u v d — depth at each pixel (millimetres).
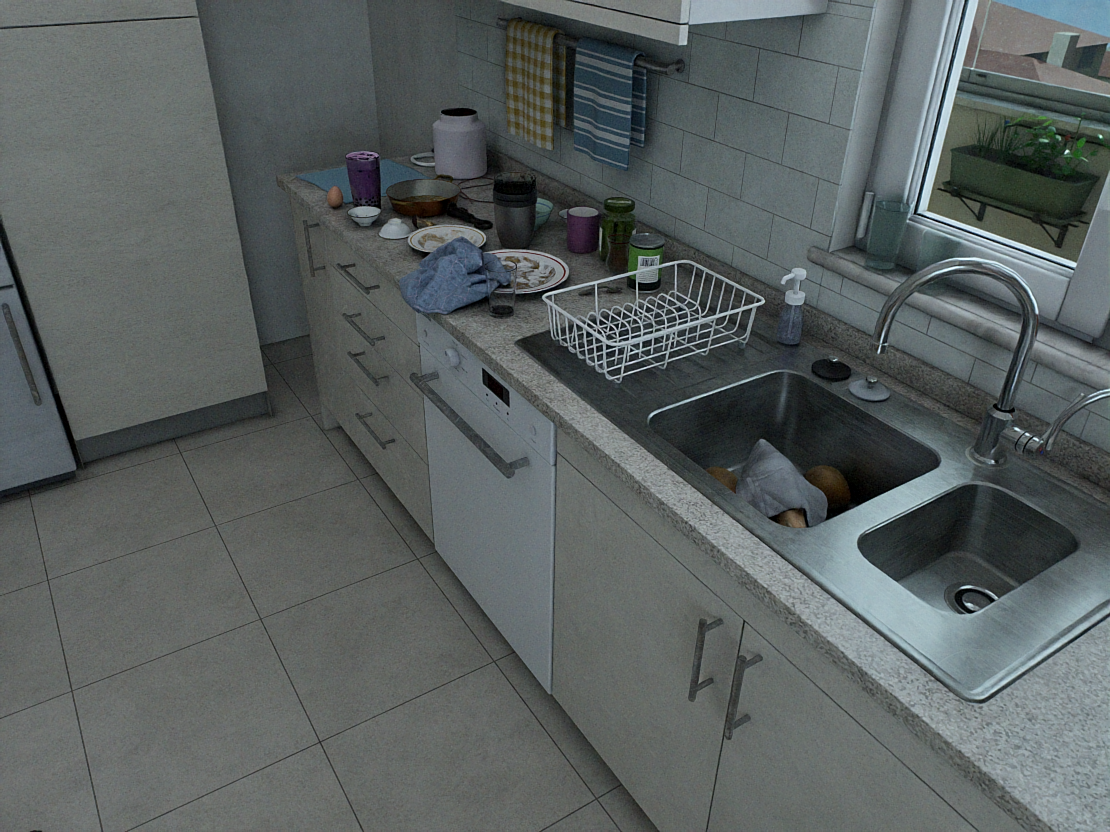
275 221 3395
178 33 2410
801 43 1606
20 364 2515
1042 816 870
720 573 1271
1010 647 1057
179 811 1833
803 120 1651
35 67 2269
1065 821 866
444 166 2575
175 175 2572
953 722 965
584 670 1770
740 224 1871
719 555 1209
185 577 2430
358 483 2812
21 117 2302
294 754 1955
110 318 2656
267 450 2960
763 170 1772
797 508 1419
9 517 2635
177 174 2573
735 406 1613
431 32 2843
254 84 3128
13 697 2073
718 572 1275
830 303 1719
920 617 1097
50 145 2366
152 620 2290
